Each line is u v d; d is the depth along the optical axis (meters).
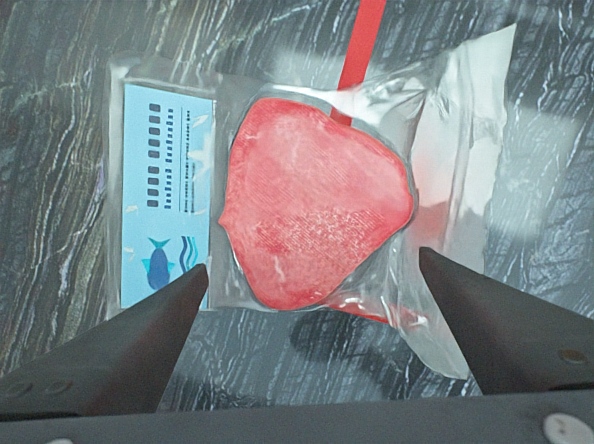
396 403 0.057
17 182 0.238
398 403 0.057
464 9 0.205
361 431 0.053
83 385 0.077
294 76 0.216
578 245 0.217
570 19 0.201
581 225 0.216
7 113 0.233
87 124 0.230
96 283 0.244
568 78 0.206
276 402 0.246
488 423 0.053
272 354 0.242
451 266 0.121
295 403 0.245
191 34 0.218
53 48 0.225
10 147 0.236
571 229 0.217
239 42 0.216
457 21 0.206
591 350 0.073
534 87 0.207
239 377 0.246
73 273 0.244
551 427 0.050
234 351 0.243
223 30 0.216
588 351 0.072
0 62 0.228
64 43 0.224
